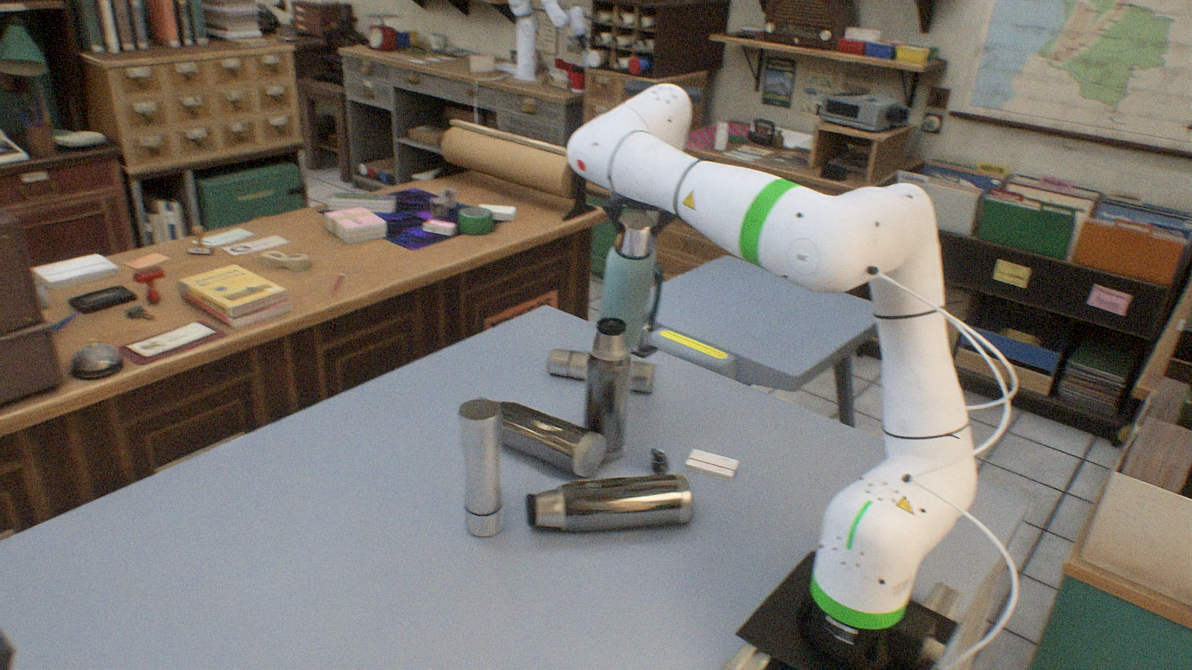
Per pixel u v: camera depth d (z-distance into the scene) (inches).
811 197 44.41
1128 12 128.75
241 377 73.41
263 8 238.54
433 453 68.36
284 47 136.38
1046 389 137.80
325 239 91.39
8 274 57.21
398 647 50.54
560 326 90.14
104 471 66.49
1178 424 76.41
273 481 64.08
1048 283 131.57
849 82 159.74
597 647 51.32
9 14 120.43
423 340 89.08
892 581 46.32
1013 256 133.56
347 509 61.61
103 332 70.10
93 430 64.77
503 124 186.94
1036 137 142.92
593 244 180.62
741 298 101.90
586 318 110.97
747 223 45.48
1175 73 127.38
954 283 140.74
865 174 144.62
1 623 50.62
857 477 68.41
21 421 59.48
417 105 213.72
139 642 49.89
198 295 73.95
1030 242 131.60
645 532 61.03
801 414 76.65
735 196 46.12
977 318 146.11
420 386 77.61
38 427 61.54
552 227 98.47
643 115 54.47
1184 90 127.34
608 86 165.19
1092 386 134.63
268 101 137.53
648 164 50.58
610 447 68.03
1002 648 94.54
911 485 47.73
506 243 93.10
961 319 144.35
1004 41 140.43
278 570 55.74
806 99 166.10
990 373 142.73
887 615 47.55
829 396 142.61
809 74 164.13
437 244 91.77
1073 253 130.22
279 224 94.76
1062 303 131.21
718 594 55.84
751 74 171.88
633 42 158.95
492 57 193.97
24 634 49.98
